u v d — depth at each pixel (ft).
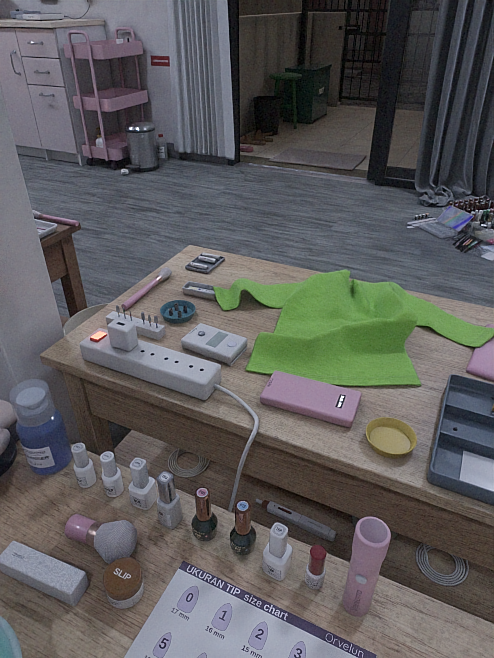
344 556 2.833
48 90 10.341
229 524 1.840
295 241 7.555
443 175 8.997
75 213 8.591
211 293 3.185
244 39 12.250
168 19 9.790
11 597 1.618
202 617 1.559
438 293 6.202
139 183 9.983
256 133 12.844
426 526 2.189
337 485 2.312
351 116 15.597
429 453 2.123
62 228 4.239
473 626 1.537
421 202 8.879
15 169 2.418
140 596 1.602
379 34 15.326
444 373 2.575
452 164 8.981
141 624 1.546
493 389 2.390
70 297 4.661
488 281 6.460
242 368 2.618
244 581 1.659
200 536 1.756
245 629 1.529
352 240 7.577
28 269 2.643
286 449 2.211
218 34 9.579
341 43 15.918
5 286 2.534
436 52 8.055
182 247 7.390
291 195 9.331
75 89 10.392
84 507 1.904
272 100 12.831
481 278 6.530
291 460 2.367
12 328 2.642
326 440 2.188
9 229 2.471
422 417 2.305
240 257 3.746
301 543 1.774
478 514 1.906
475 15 7.545
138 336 2.871
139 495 1.844
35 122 10.947
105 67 11.013
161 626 1.537
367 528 1.376
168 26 9.873
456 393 2.425
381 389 2.472
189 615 1.564
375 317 3.001
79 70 10.366
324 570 1.607
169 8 9.611
